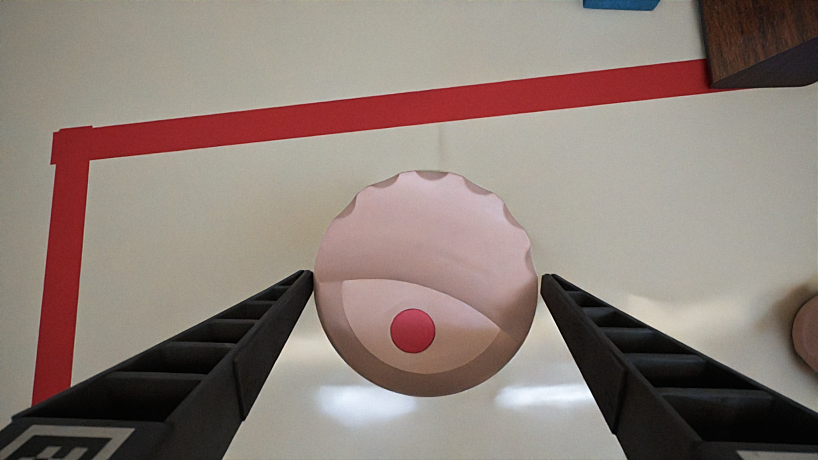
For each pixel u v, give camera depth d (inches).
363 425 13.27
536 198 14.31
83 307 14.71
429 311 5.15
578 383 13.05
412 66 15.64
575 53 15.26
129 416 3.50
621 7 15.30
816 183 13.73
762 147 14.09
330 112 15.50
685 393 3.15
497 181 14.52
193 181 15.36
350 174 14.97
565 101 14.92
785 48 12.49
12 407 14.19
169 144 15.72
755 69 13.46
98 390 3.37
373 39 15.98
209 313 14.34
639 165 14.27
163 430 2.78
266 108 15.72
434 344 5.14
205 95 16.03
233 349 3.80
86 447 2.60
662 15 15.31
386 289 5.15
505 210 6.22
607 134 14.57
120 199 15.43
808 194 13.68
